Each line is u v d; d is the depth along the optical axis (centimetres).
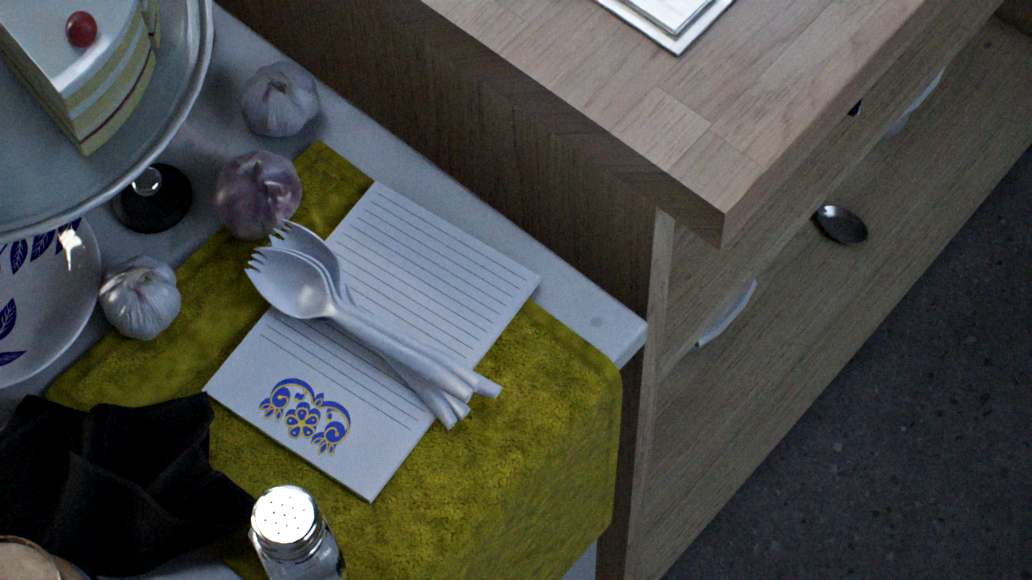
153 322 109.0
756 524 188.5
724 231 101.9
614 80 104.6
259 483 106.6
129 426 107.9
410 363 106.8
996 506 188.6
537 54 105.7
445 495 105.9
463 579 109.0
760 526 188.4
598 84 104.5
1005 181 208.3
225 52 122.6
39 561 85.1
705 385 184.0
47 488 106.4
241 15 134.4
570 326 111.7
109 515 103.7
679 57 105.3
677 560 186.8
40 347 109.7
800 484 190.6
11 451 106.5
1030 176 208.6
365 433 107.4
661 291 120.5
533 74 105.0
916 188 194.9
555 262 113.9
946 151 197.1
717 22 106.5
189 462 103.5
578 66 105.2
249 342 110.5
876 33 105.9
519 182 120.7
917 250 191.1
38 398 108.6
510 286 112.0
